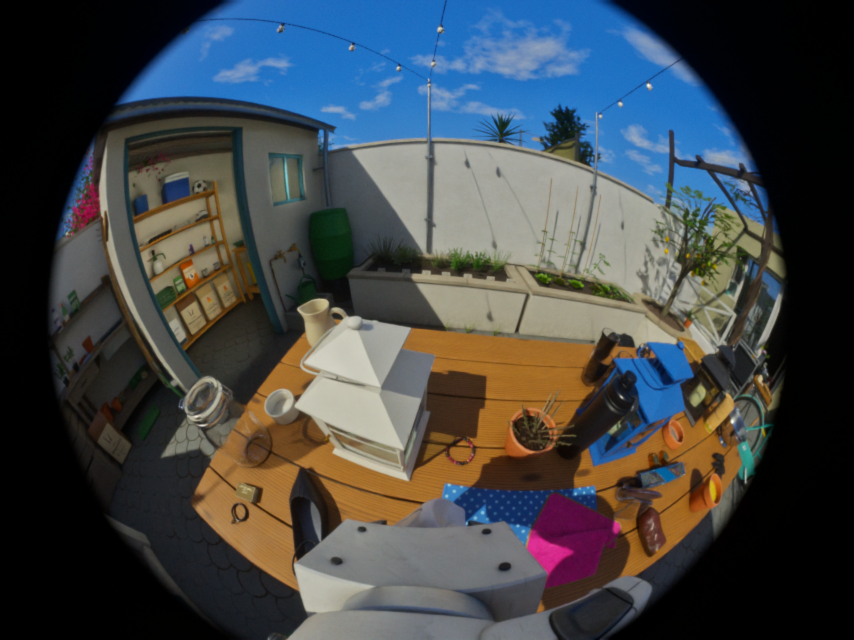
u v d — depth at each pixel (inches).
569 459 13.35
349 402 10.09
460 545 2.87
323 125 60.50
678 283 46.41
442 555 2.52
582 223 70.45
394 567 2.09
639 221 58.52
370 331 10.34
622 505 7.39
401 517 10.94
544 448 12.38
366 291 77.23
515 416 14.52
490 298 70.15
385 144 68.43
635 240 64.51
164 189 31.14
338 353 9.56
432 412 19.25
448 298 73.11
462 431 17.40
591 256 77.31
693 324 46.98
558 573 4.75
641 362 10.72
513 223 79.18
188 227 53.30
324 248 79.25
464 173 71.46
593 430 10.71
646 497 5.33
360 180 78.97
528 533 8.68
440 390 21.51
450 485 13.13
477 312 74.18
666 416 7.12
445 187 76.25
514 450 13.38
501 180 70.00
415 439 15.82
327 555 2.13
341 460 14.67
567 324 69.49
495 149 62.93
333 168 76.41
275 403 18.16
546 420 14.19
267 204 54.65
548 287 72.55
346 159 73.59
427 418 18.40
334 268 85.55
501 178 69.52
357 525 3.74
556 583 4.01
